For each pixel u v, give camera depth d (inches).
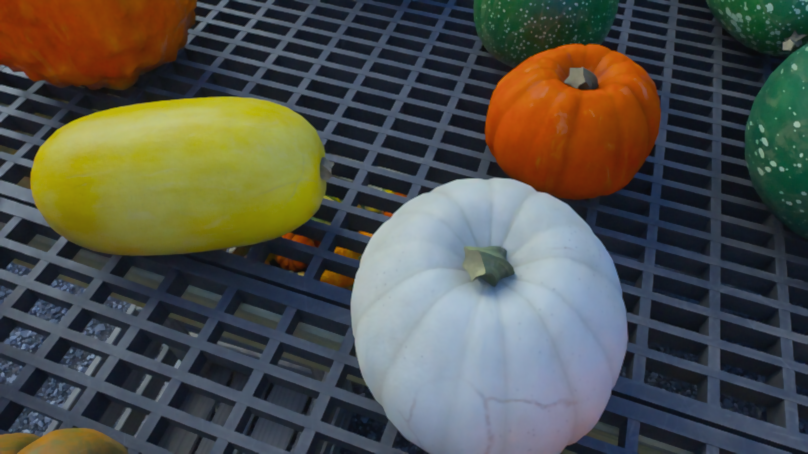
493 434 10.89
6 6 17.06
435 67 23.99
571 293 11.06
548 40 20.64
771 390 15.31
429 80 23.38
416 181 19.62
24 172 20.29
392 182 19.95
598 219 19.33
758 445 14.42
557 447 11.62
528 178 17.49
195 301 18.61
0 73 22.88
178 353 39.38
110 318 16.43
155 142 14.50
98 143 14.63
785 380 15.50
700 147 21.50
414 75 23.08
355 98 22.58
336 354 15.75
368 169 19.92
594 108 15.79
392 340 11.43
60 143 14.94
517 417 10.72
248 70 23.70
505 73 23.21
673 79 23.13
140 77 23.33
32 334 45.74
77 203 14.68
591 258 11.76
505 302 11.02
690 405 15.01
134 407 15.23
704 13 26.18
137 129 14.70
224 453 14.28
